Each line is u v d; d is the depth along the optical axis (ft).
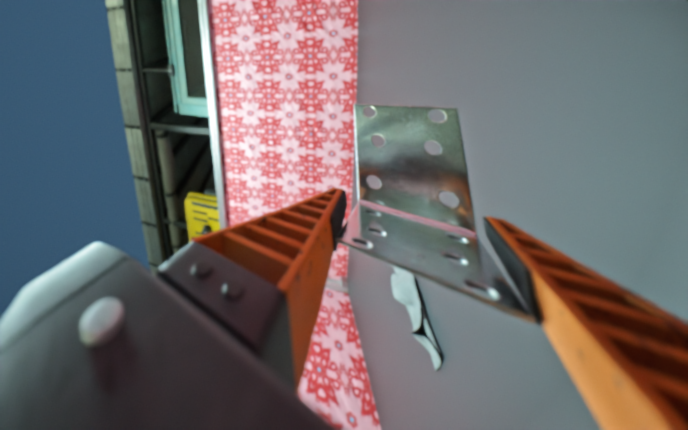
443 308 1.159
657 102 0.462
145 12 4.846
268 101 2.969
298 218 0.229
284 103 2.903
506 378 0.805
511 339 0.791
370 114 2.181
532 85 0.725
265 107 2.998
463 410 1.006
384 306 1.874
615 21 0.523
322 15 2.571
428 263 0.189
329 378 2.255
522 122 0.761
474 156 0.970
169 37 4.189
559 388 0.638
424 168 0.293
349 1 2.452
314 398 2.137
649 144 0.474
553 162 0.667
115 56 4.462
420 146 0.301
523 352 0.747
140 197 4.921
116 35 4.355
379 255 0.197
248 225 0.216
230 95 3.133
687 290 0.422
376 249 0.206
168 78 5.716
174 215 4.872
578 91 0.602
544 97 0.690
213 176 8.877
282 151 3.029
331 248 0.219
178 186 5.980
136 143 4.668
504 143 0.829
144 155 4.648
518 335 0.766
